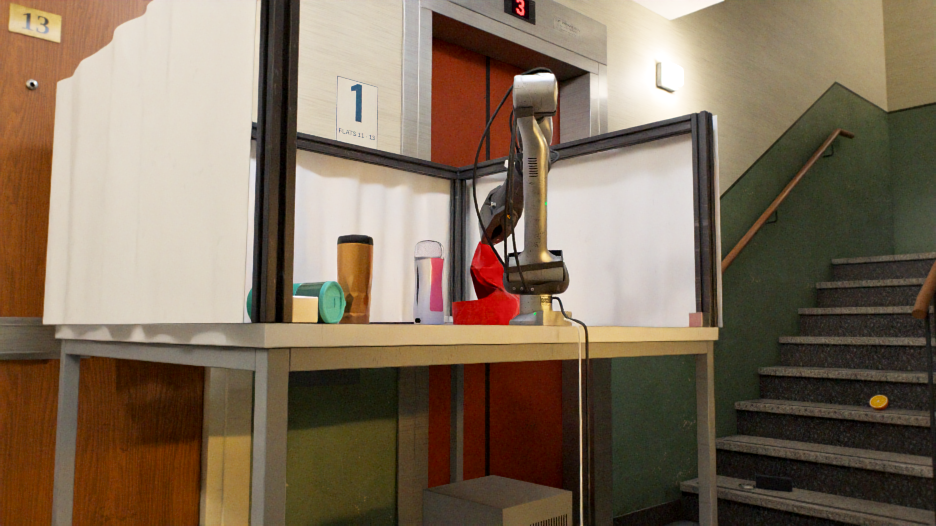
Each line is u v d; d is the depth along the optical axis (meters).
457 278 2.415
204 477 1.924
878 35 5.771
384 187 2.293
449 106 2.811
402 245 2.314
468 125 2.874
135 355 1.256
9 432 1.650
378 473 2.282
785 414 3.652
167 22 1.166
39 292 1.708
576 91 3.188
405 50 2.444
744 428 3.810
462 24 2.653
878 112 5.654
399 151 2.420
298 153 2.065
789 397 3.917
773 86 4.404
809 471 3.278
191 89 1.075
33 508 1.672
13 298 1.672
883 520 2.768
